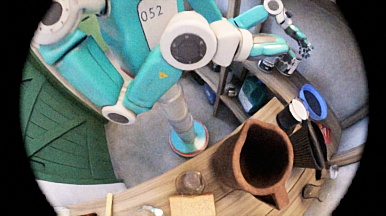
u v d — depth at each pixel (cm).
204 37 8.8
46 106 36.1
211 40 9.1
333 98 27.5
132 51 15.7
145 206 20.3
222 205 20.9
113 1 7.5
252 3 43.4
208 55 10.5
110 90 15.1
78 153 56.9
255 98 67.6
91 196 39.4
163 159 102.7
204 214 18.1
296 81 39.3
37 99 26.8
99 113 113.0
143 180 90.8
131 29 12.8
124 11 9.7
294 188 19.1
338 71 20.7
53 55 5.0
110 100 15.6
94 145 82.3
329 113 28.4
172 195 22.3
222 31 9.3
